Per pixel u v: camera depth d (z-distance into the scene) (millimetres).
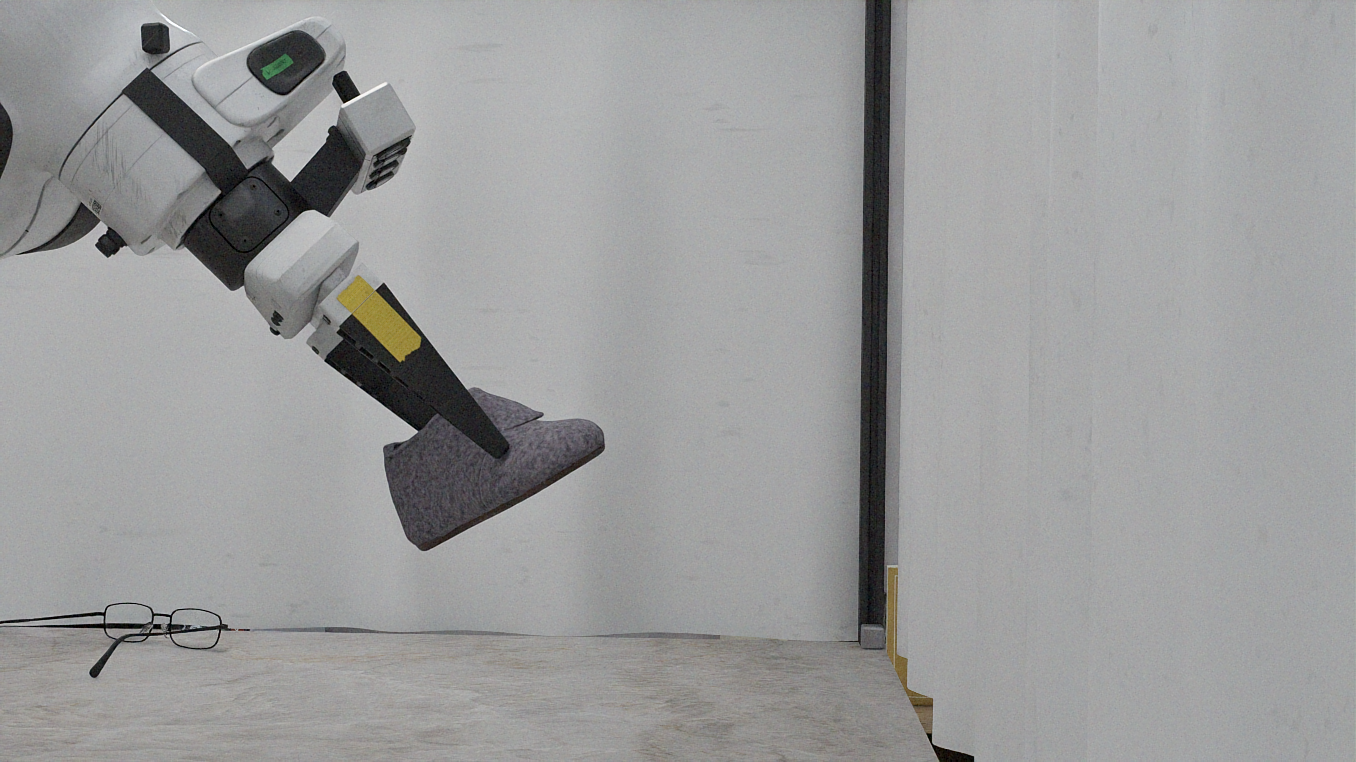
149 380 1513
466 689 1229
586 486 1477
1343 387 394
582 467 1476
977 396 1035
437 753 1027
